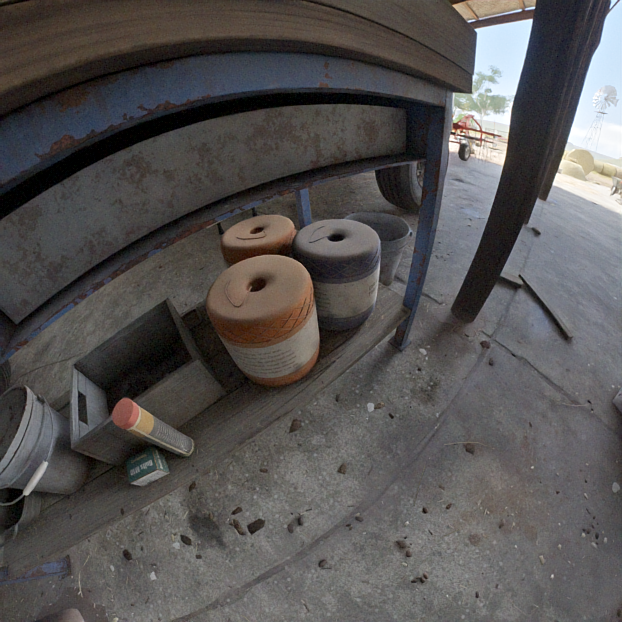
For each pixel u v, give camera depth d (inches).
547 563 9.30
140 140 16.61
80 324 47.48
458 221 61.64
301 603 12.28
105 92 3.23
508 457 19.12
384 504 19.23
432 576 12.42
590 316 29.77
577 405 19.84
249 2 3.02
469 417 24.21
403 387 29.11
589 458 14.61
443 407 26.02
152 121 11.57
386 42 5.73
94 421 17.23
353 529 17.75
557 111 10.28
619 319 27.02
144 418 13.29
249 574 14.61
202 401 20.89
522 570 9.87
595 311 30.26
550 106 10.28
